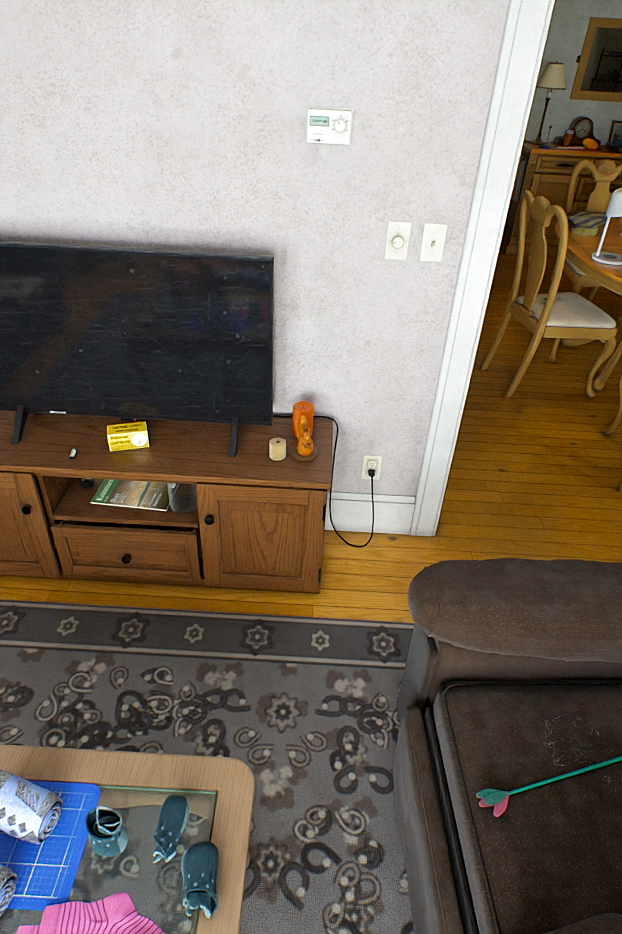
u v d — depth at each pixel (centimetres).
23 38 160.2
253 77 163.7
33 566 217.3
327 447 208.1
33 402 202.9
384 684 197.5
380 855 156.9
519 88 161.6
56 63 163.3
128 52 161.3
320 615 220.2
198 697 190.6
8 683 191.4
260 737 181.0
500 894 110.6
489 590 140.1
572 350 415.7
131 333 187.0
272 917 144.9
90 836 109.9
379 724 186.2
